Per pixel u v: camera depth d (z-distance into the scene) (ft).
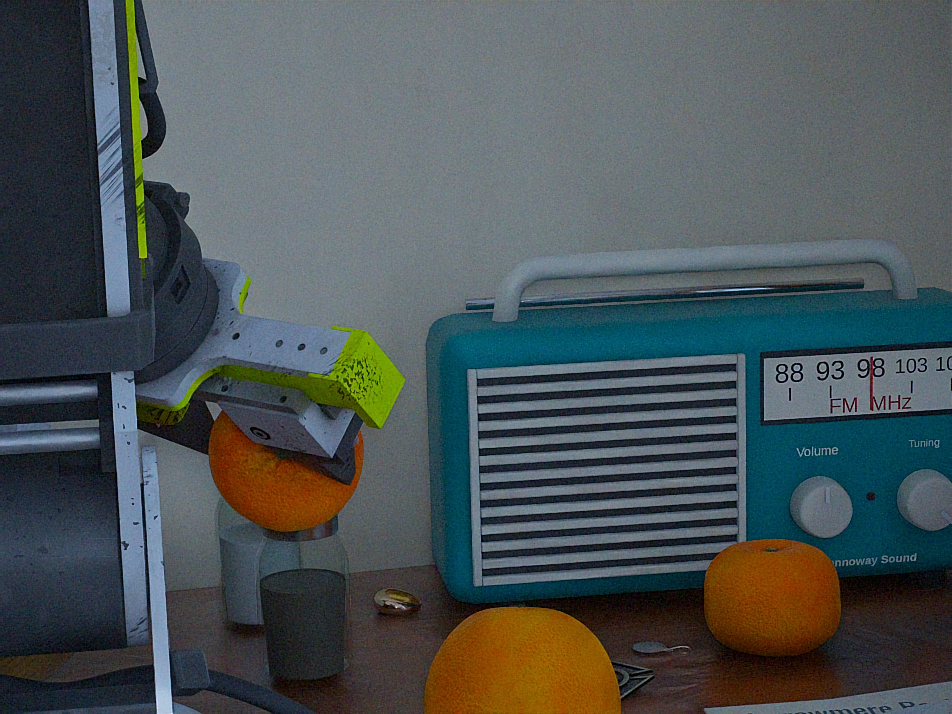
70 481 2.202
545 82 4.123
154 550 2.183
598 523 3.801
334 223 4.078
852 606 3.856
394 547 4.212
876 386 3.835
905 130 4.306
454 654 3.048
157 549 2.183
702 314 3.836
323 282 4.092
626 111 4.169
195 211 4.015
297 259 4.073
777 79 4.227
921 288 4.004
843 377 3.824
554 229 4.177
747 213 4.260
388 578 4.073
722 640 3.627
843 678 3.527
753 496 3.845
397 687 3.542
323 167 4.055
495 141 4.121
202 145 3.997
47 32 2.074
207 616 3.897
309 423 2.866
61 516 2.181
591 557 3.810
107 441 2.163
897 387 3.841
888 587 3.948
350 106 4.047
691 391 3.789
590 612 3.863
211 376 2.920
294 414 2.850
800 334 3.809
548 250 4.181
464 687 3.014
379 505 4.191
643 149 4.190
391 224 4.103
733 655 3.640
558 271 3.819
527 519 3.795
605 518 3.802
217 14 3.963
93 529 2.180
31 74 2.091
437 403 3.795
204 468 4.101
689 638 3.723
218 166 4.010
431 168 4.102
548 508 3.784
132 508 2.144
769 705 3.403
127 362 2.114
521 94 4.117
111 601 2.189
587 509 3.794
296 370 2.816
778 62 4.222
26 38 2.074
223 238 4.035
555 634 3.038
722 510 3.829
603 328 3.780
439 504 3.843
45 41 2.078
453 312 4.159
